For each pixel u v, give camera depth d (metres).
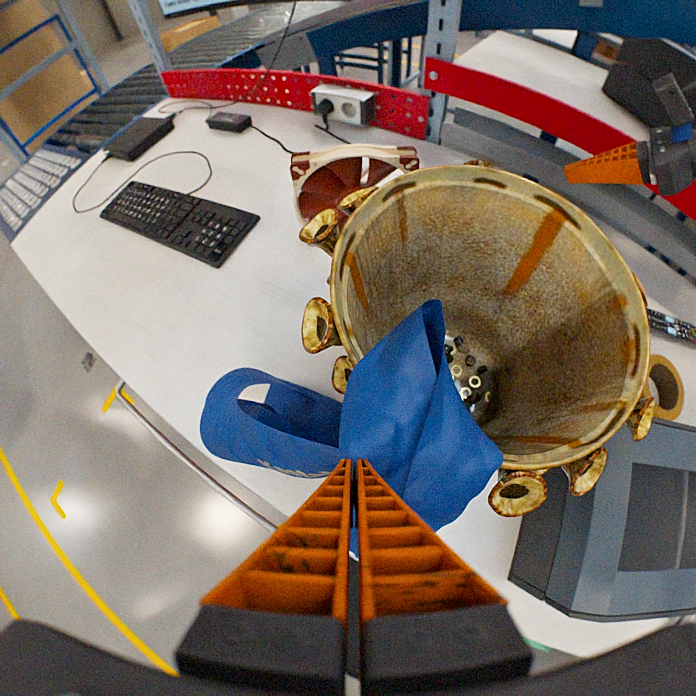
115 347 0.493
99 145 0.840
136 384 0.464
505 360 0.384
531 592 0.256
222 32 1.294
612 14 0.384
